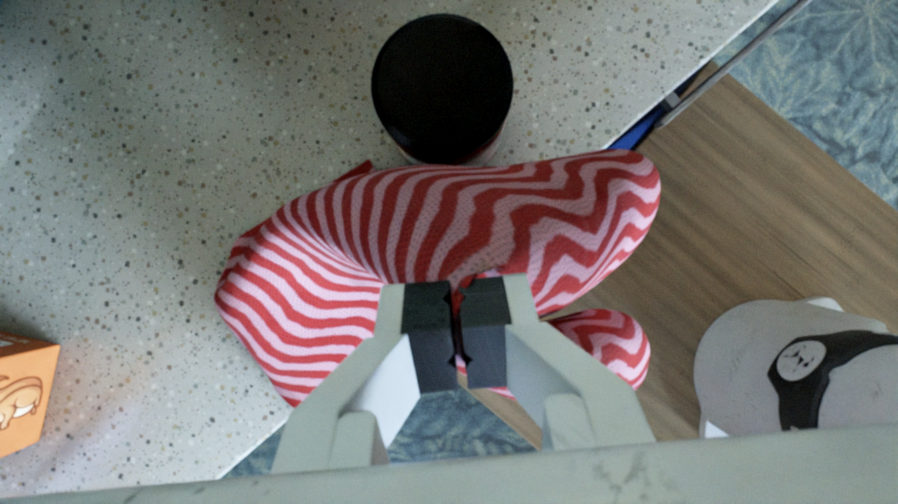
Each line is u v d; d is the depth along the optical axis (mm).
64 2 291
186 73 289
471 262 102
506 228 122
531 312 86
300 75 288
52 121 291
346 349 279
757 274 453
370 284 258
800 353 346
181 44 289
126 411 290
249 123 288
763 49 1181
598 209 171
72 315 291
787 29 1180
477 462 54
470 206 132
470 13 286
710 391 434
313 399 72
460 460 55
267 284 244
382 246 141
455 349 96
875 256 451
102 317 290
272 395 288
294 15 288
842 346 325
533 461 54
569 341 79
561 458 54
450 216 126
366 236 152
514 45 285
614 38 284
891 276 451
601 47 284
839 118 1178
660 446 54
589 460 53
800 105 1179
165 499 53
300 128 288
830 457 51
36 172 291
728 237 454
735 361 407
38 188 291
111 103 290
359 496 51
